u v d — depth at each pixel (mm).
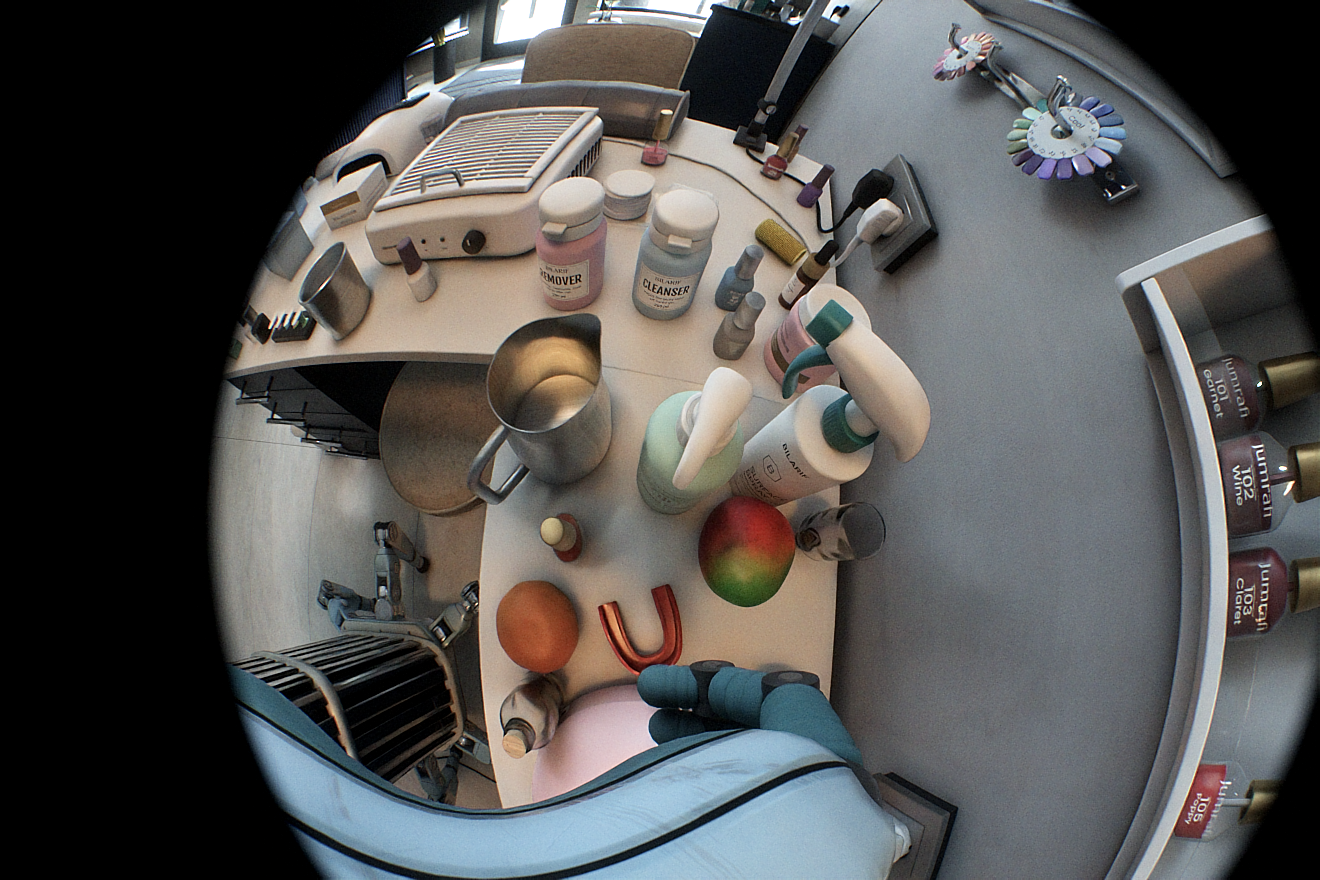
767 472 242
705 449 141
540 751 184
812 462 199
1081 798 104
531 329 163
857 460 212
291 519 354
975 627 210
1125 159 64
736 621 300
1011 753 159
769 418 336
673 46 330
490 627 211
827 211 424
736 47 488
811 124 602
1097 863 71
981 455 222
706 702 79
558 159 193
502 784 187
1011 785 150
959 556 233
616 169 289
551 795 161
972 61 128
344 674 218
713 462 194
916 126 256
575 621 218
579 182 163
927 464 271
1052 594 161
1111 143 58
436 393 392
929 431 271
